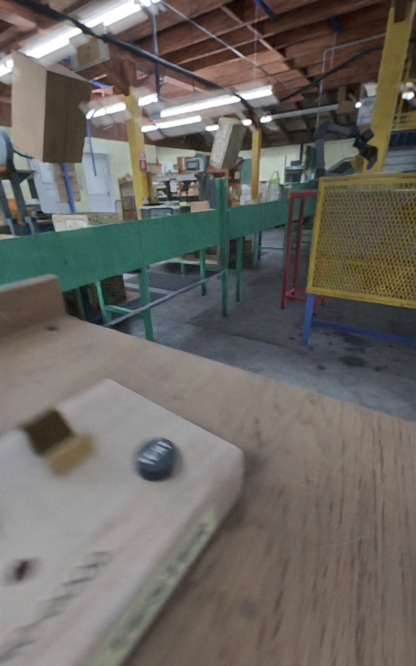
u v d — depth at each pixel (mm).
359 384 1709
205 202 3566
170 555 122
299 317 2604
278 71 5596
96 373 299
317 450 203
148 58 2347
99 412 192
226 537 154
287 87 6433
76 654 92
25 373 304
